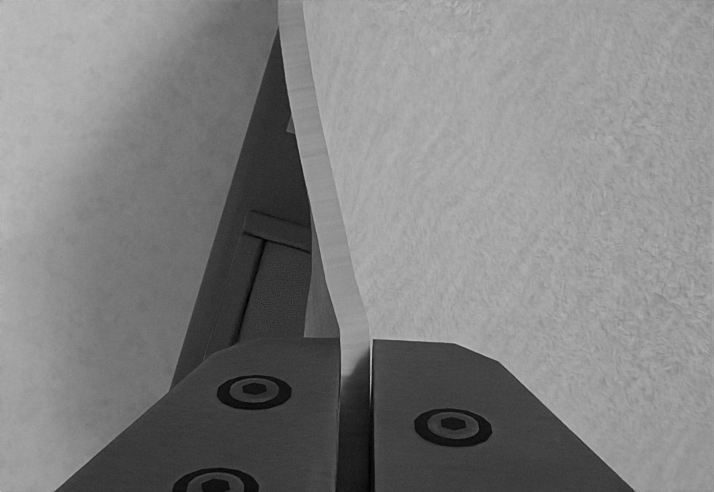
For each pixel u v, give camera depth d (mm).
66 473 255
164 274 257
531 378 200
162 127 260
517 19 199
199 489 120
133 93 260
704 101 201
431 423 134
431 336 198
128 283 258
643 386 199
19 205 260
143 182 259
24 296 259
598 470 127
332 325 163
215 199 258
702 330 199
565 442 133
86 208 259
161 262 257
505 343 200
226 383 142
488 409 139
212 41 260
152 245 258
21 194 260
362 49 188
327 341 154
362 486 150
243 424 134
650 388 199
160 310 257
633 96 201
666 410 198
